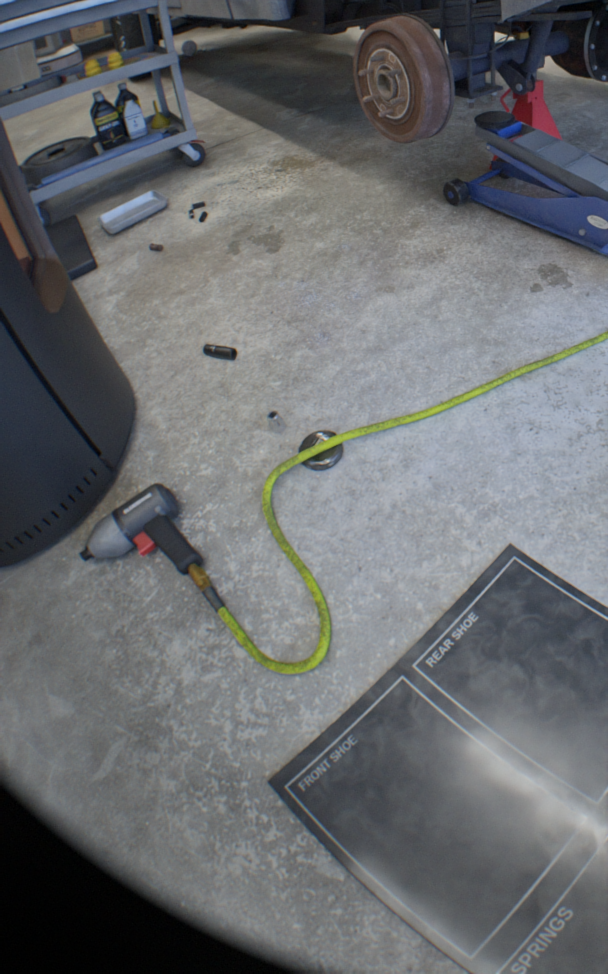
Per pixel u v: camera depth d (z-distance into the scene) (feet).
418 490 2.453
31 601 1.332
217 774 1.029
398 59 3.842
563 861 0.972
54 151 4.699
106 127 5.155
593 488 2.534
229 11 5.293
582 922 0.762
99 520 1.868
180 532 1.899
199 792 0.937
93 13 4.103
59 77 4.517
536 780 1.254
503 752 1.346
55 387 1.800
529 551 2.196
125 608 1.519
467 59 4.481
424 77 3.750
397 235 4.652
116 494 2.038
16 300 1.627
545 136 4.852
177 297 3.618
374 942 0.611
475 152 6.370
